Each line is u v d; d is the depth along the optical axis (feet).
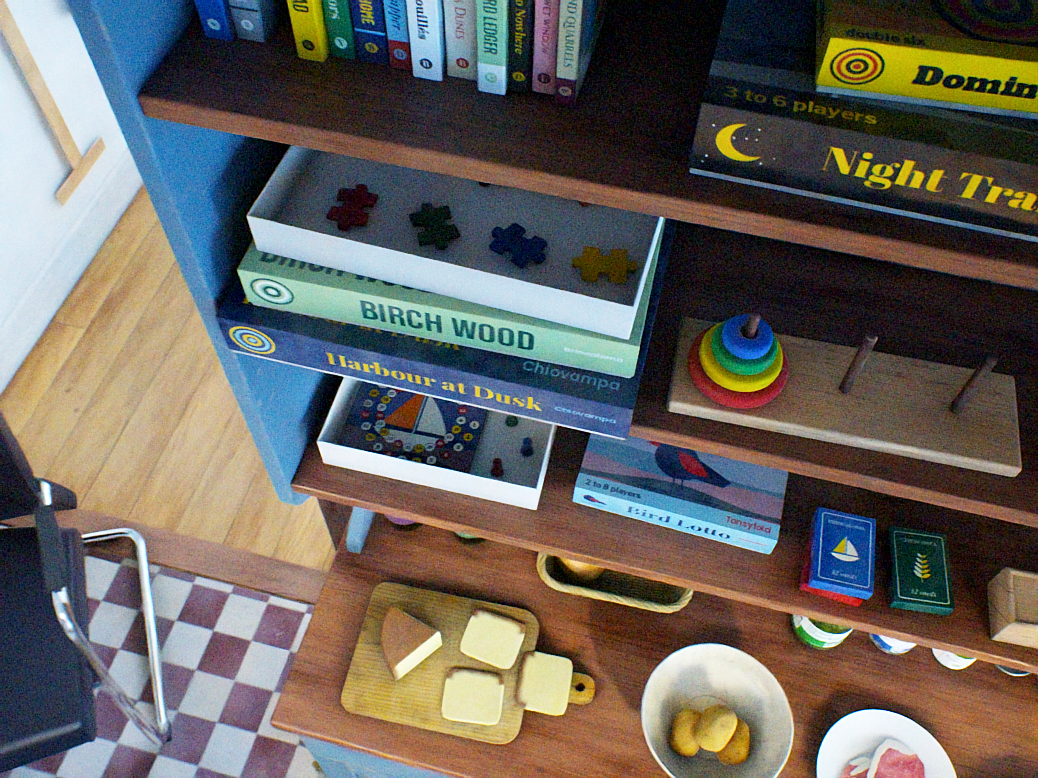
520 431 3.892
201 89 2.194
